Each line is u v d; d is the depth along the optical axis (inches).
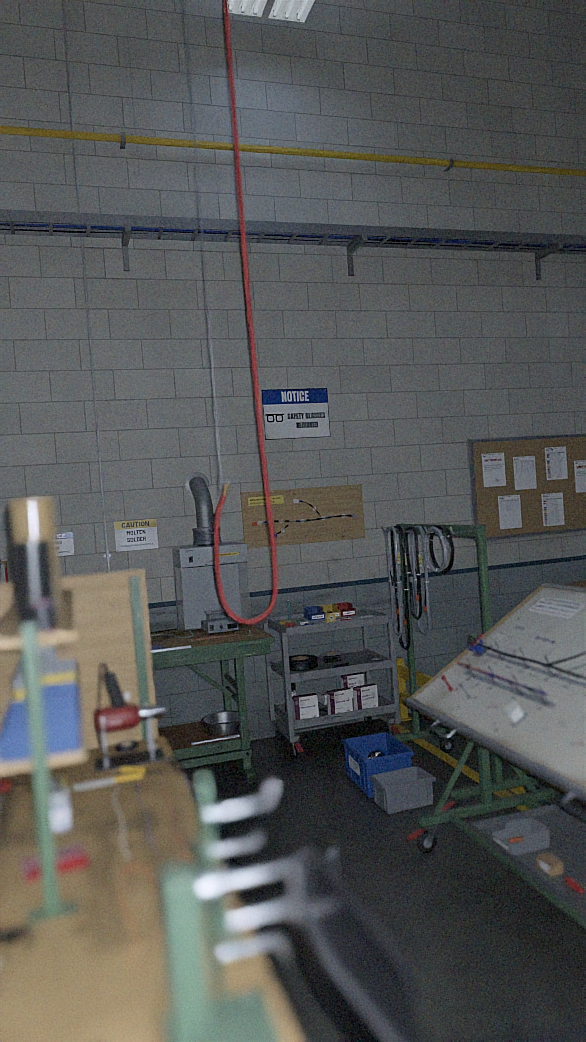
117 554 194.07
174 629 195.88
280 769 180.87
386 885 123.38
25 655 57.39
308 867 56.87
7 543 185.97
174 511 198.53
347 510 212.83
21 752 58.79
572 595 128.40
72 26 190.46
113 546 193.76
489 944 105.35
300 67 208.98
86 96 191.53
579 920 99.85
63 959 52.20
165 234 194.50
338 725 212.59
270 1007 45.62
